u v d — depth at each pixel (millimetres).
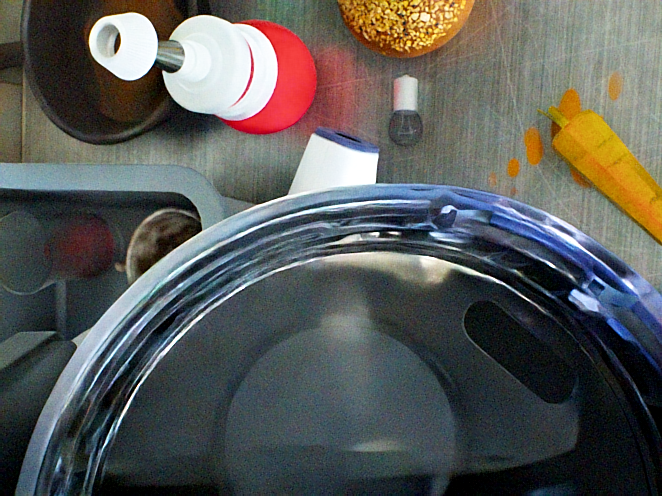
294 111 531
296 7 569
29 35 628
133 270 566
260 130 535
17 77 680
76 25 644
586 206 492
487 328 153
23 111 704
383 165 548
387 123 545
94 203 628
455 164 526
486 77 514
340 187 94
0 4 658
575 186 494
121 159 645
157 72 613
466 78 519
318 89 565
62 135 670
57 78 639
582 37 487
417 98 534
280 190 584
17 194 583
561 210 499
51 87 632
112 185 485
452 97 524
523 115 505
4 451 88
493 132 514
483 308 143
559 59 493
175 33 488
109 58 411
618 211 485
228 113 514
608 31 480
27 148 688
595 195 490
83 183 494
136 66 418
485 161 518
